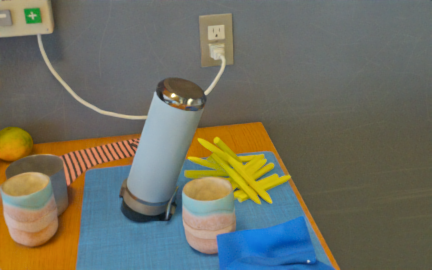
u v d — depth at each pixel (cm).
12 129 126.8
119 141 134.4
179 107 92.3
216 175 115.2
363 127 145.4
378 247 161.0
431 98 144.6
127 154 127.9
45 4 119.3
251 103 138.9
